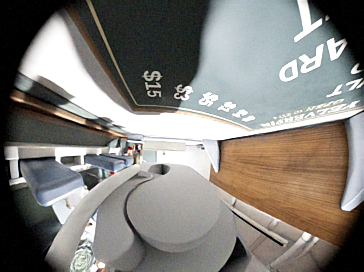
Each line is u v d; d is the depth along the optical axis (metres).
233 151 0.318
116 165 0.095
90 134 0.095
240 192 0.228
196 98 0.055
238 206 0.716
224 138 0.346
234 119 0.087
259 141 0.190
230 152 0.337
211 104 0.062
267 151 0.155
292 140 0.068
